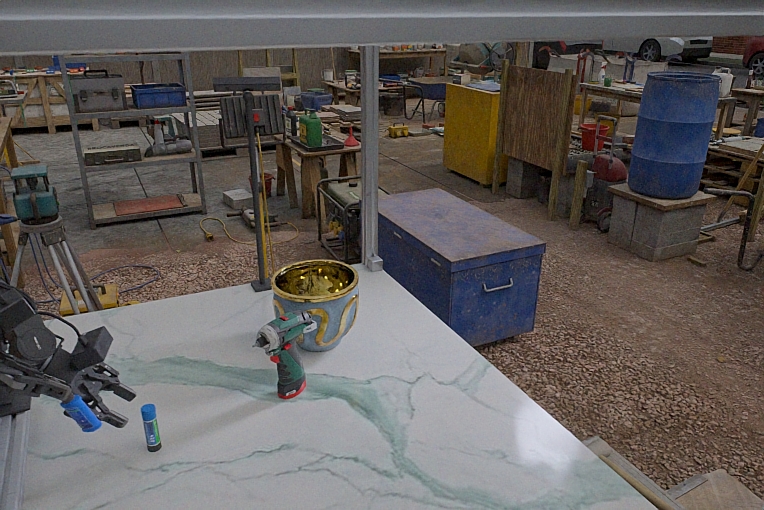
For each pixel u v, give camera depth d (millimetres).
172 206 5094
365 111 1764
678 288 3936
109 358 1454
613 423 2689
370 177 1843
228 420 1245
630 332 3415
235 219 5083
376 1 312
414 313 1673
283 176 5582
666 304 3730
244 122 2539
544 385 2949
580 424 2673
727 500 2166
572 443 1189
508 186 5790
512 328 3201
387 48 10719
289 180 5327
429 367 1430
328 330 1418
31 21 245
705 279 4069
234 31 279
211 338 1543
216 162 6812
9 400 1217
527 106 5193
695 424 2670
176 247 4509
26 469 1113
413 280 3252
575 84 4654
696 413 2756
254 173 1673
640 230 4377
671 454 2499
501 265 3007
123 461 1134
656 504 1564
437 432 1216
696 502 2156
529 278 3125
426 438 1199
